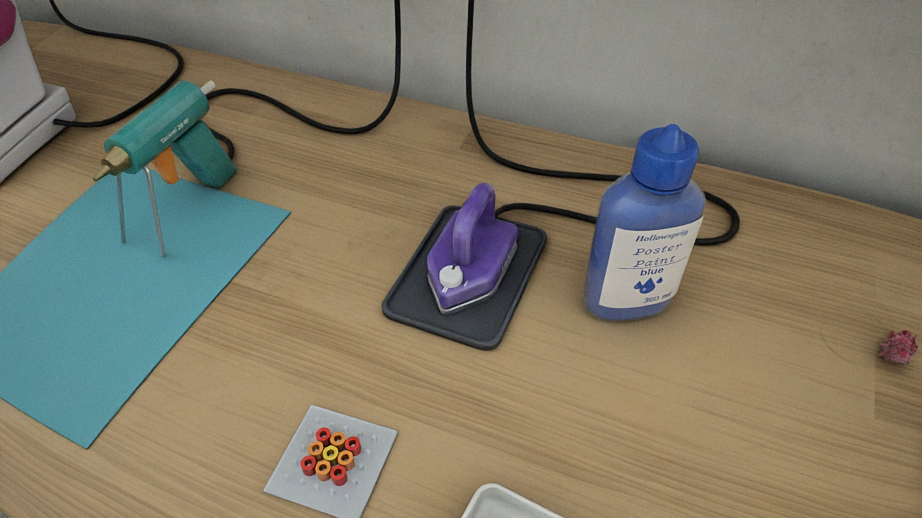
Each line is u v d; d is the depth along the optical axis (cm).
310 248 57.7
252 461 44.0
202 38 84.6
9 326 51.7
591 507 41.6
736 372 48.4
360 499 41.8
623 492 42.2
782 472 42.9
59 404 46.7
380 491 42.4
